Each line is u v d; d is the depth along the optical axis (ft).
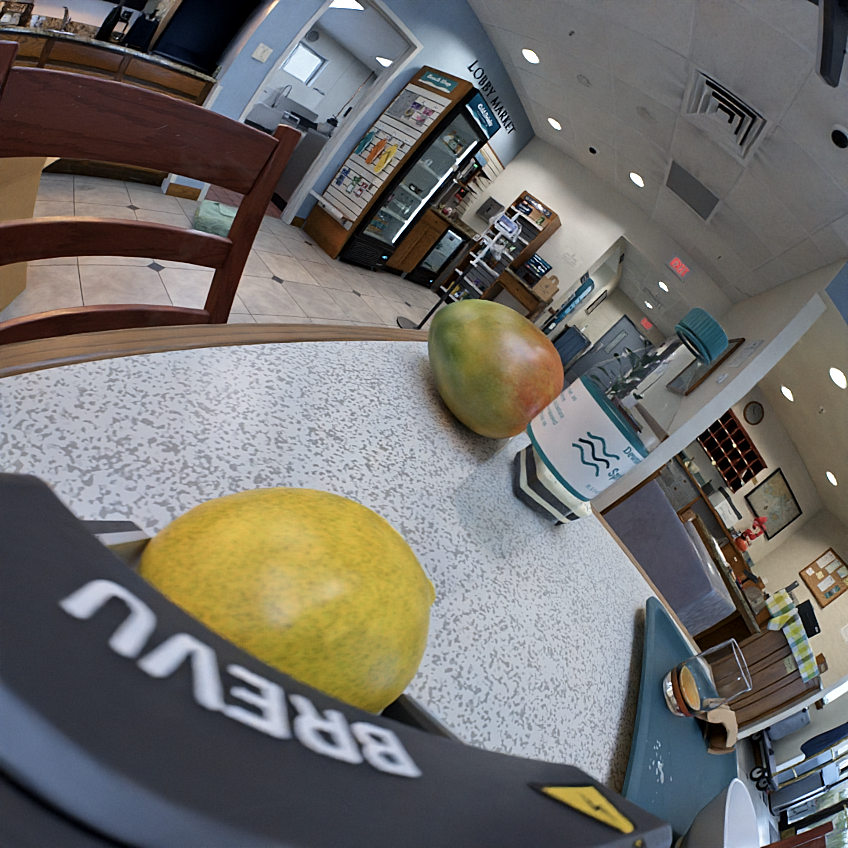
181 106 0.650
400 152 7.469
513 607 0.697
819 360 4.991
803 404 7.094
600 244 12.058
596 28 3.487
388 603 0.245
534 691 0.561
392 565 0.271
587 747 0.521
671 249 10.692
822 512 9.024
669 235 10.471
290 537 0.231
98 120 0.471
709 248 8.509
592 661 0.736
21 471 0.243
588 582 0.998
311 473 0.591
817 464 8.078
